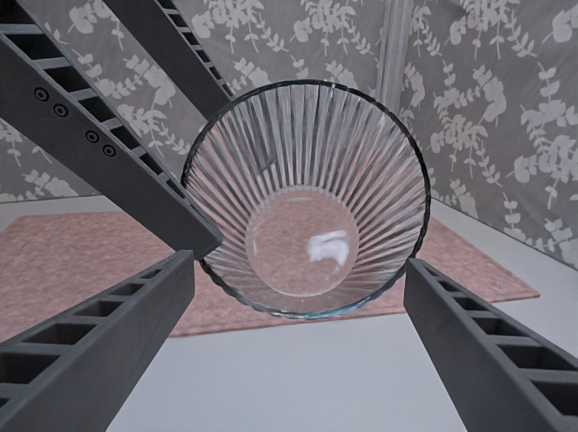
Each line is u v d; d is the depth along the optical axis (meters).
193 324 0.383
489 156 0.621
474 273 0.489
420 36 0.742
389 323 0.399
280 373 0.333
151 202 0.109
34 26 0.097
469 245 0.563
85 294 0.426
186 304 0.105
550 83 0.515
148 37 0.176
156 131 0.717
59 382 0.051
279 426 0.285
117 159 0.102
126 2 0.171
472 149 0.652
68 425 0.053
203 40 0.685
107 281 0.451
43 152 0.667
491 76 0.601
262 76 0.744
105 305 0.075
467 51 0.640
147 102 0.693
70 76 0.102
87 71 0.643
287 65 0.752
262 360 0.346
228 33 0.694
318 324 0.395
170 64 0.180
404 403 0.307
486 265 0.509
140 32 0.176
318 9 0.731
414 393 0.316
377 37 0.793
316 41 0.753
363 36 0.782
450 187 0.711
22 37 0.093
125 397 0.070
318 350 0.360
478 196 0.651
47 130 0.098
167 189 0.107
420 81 0.756
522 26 0.544
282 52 0.739
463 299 0.080
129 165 0.103
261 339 0.372
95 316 0.074
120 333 0.067
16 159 0.658
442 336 0.077
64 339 0.066
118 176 0.105
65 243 0.536
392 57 0.779
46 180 0.686
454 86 0.675
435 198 0.752
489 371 0.057
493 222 0.628
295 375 0.331
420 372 0.338
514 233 0.593
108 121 0.102
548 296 0.453
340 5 0.742
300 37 0.740
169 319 0.092
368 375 0.333
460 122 0.671
